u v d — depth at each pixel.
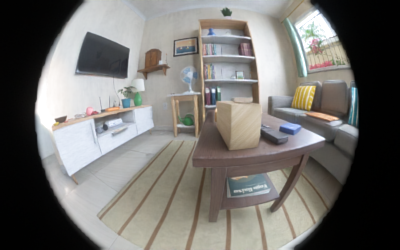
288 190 0.231
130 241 0.121
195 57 1.546
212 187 0.259
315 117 0.474
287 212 0.212
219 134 0.326
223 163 0.196
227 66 1.487
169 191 0.533
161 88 1.719
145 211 0.347
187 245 0.178
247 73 1.460
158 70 1.666
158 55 1.488
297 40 0.804
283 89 1.411
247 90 1.513
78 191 0.217
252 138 0.211
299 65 0.985
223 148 0.231
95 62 0.690
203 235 0.237
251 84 1.484
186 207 0.415
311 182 0.286
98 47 0.648
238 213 0.339
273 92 1.460
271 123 0.403
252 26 1.253
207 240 0.206
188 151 1.087
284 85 1.392
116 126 1.024
